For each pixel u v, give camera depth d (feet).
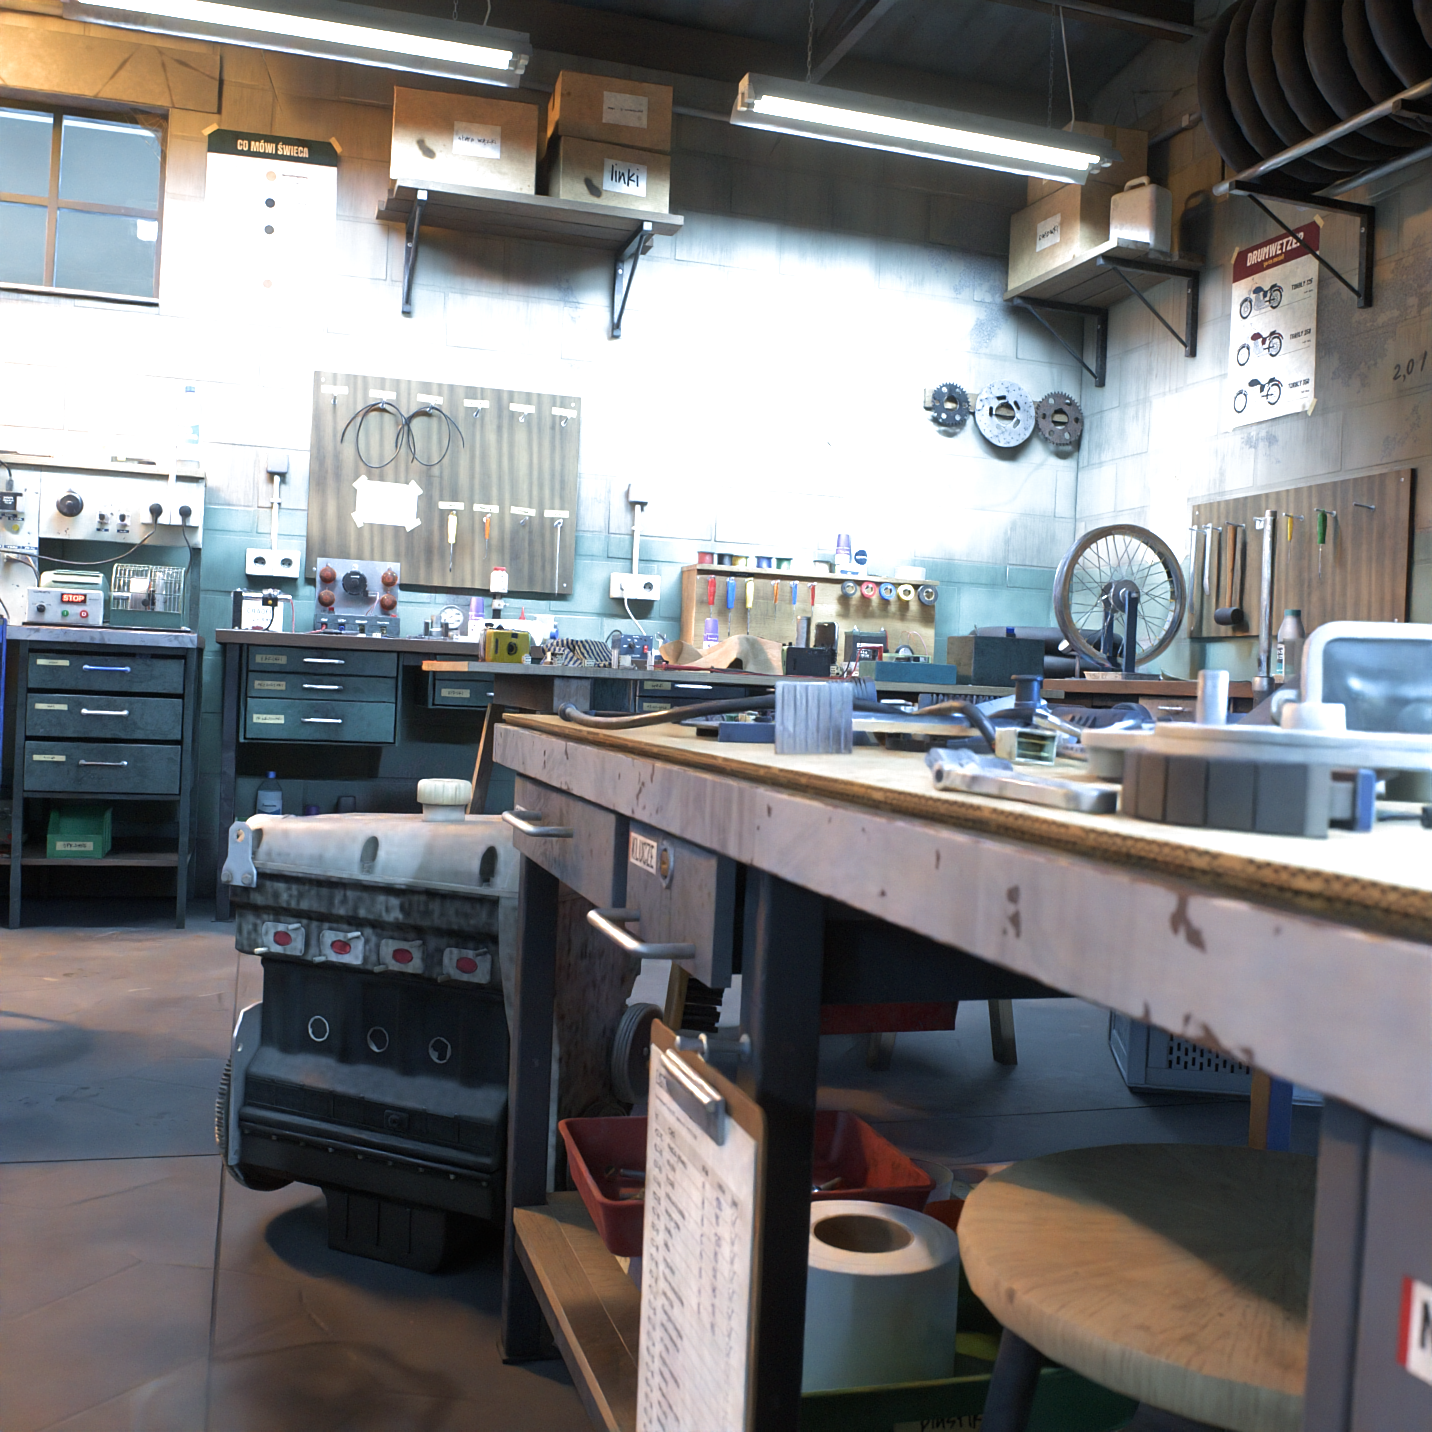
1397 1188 1.140
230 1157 6.281
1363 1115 1.198
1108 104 18.284
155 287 15.534
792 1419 2.810
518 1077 5.224
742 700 3.546
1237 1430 1.745
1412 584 13.020
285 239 15.577
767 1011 2.772
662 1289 2.983
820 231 17.455
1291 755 1.764
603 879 3.794
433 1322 5.531
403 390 15.958
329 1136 6.103
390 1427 4.726
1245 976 1.273
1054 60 17.875
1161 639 15.777
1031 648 9.784
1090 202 16.494
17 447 14.836
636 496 16.734
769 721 4.035
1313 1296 1.242
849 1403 3.152
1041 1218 2.259
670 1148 2.962
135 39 15.067
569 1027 5.846
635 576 16.708
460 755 16.307
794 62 17.251
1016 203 18.242
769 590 16.749
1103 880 1.495
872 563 17.762
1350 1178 1.207
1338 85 11.736
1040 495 18.447
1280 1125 6.241
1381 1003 1.115
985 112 18.188
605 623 16.769
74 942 12.626
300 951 6.240
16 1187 6.696
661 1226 3.006
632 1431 3.667
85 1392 4.833
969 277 18.071
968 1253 2.150
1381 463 13.445
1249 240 15.418
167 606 14.241
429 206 15.253
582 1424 4.812
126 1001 10.532
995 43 17.479
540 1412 4.879
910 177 17.791
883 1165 4.891
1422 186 13.043
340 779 15.919
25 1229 6.205
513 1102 5.262
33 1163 7.032
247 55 15.417
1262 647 11.676
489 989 5.884
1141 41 17.403
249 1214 6.536
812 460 17.486
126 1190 6.745
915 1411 3.203
